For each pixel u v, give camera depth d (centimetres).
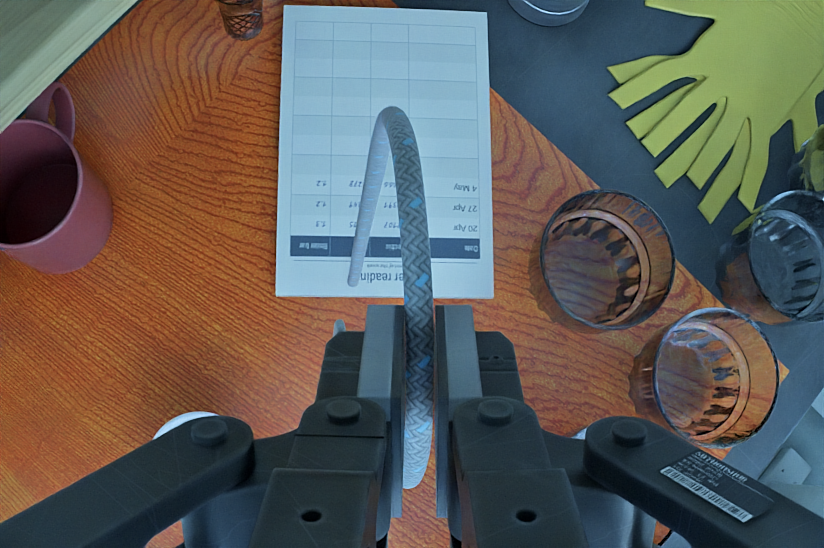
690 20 71.2
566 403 65.7
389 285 65.0
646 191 68.6
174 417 63.3
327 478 11.2
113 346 63.6
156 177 65.6
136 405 63.2
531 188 67.8
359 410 13.4
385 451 13.5
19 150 60.1
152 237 65.0
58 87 59.0
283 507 10.7
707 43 70.4
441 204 66.2
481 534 10.2
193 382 63.7
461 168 66.7
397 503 15.0
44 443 62.2
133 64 66.7
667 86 70.1
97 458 62.4
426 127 67.0
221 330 64.4
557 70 69.5
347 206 65.6
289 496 10.9
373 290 64.9
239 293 64.9
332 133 66.3
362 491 11.0
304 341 64.8
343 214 65.5
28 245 54.5
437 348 15.7
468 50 68.1
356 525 10.4
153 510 11.6
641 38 70.5
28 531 11.0
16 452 61.9
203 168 66.0
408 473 18.9
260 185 66.2
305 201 65.4
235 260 65.2
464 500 11.7
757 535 10.8
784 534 10.7
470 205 66.4
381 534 13.9
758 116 69.9
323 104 66.6
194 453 12.6
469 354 15.5
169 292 64.5
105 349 63.5
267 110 67.0
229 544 13.0
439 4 69.5
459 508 13.7
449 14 68.5
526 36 69.7
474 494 10.9
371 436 13.0
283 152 65.8
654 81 69.5
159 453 12.6
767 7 71.5
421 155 66.6
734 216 69.0
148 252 64.8
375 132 22.1
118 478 12.1
